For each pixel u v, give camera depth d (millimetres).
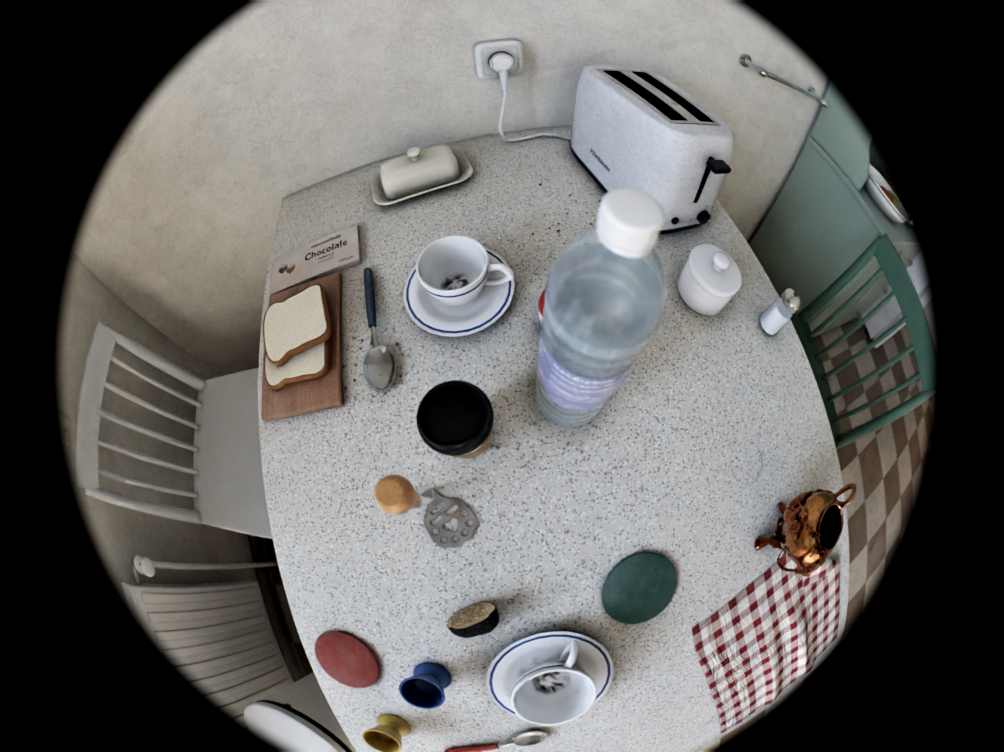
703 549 340
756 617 286
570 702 252
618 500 373
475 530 372
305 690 496
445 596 344
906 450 901
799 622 256
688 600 317
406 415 423
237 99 355
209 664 402
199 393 779
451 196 552
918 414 950
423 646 319
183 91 262
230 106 359
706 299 417
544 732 253
